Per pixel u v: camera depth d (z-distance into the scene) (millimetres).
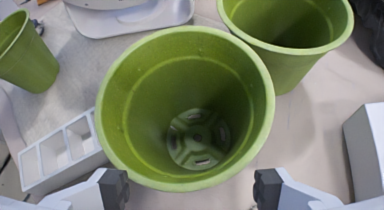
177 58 182
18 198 736
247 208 200
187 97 229
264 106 132
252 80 152
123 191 100
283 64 166
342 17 159
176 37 165
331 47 138
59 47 361
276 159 216
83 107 287
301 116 232
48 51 299
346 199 183
